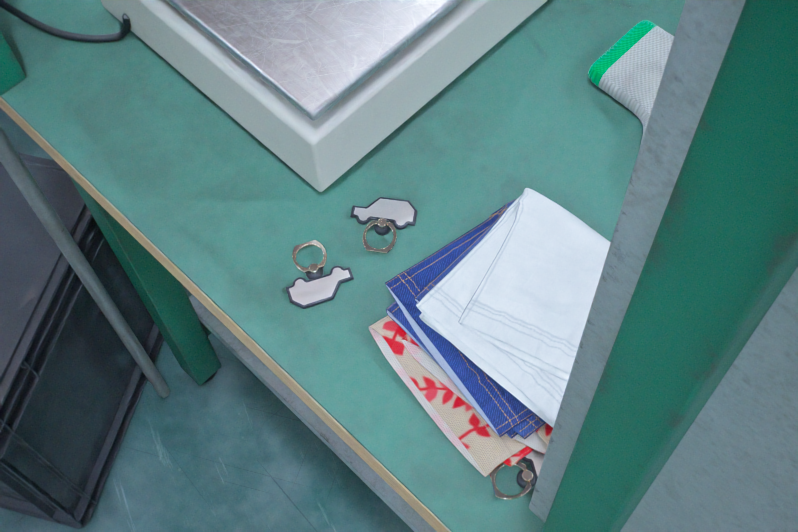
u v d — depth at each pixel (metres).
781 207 0.213
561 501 0.472
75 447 1.502
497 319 0.769
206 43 0.828
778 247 0.223
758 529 0.408
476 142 0.877
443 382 0.766
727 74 0.198
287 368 0.784
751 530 0.414
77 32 0.948
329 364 0.784
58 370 1.392
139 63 0.929
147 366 1.567
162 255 0.840
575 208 0.843
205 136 0.888
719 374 0.315
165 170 0.873
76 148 0.887
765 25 0.182
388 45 0.792
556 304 0.773
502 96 0.899
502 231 0.802
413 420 0.761
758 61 0.190
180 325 1.496
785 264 0.237
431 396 0.763
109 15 0.957
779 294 0.289
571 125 0.882
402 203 0.846
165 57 0.910
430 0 0.812
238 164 0.874
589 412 0.372
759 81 0.193
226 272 0.825
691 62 0.251
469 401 0.752
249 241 0.838
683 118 0.268
